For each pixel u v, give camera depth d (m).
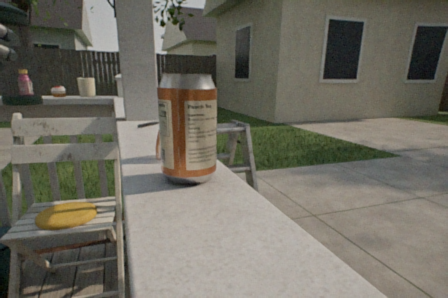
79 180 1.683
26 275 1.600
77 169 1.664
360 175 3.300
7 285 1.414
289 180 3.102
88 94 1.550
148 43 0.771
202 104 0.310
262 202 0.294
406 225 2.194
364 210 2.430
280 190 2.822
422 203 2.585
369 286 0.179
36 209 1.363
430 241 1.986
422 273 1.661
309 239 0.229
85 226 1.216
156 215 0.264
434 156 4.151
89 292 1.476
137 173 0.376
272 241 0.225
